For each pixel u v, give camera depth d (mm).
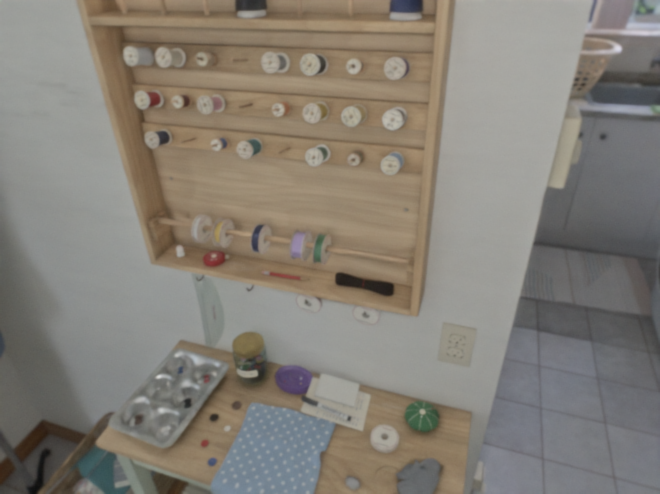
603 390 2136
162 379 1211
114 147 1061
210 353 1311
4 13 967
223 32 827
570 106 779
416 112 778
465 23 704
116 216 1180
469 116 772
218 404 1167
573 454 1883
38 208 1265
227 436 1091
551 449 1904
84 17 813
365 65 758
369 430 1092
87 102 1019
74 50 959
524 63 706
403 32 659
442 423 1102
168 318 1334
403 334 1073
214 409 1155
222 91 876
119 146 942
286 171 937
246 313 1213
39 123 1098
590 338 2407
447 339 1032
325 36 774
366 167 861
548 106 726
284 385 1178
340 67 780
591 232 2940
